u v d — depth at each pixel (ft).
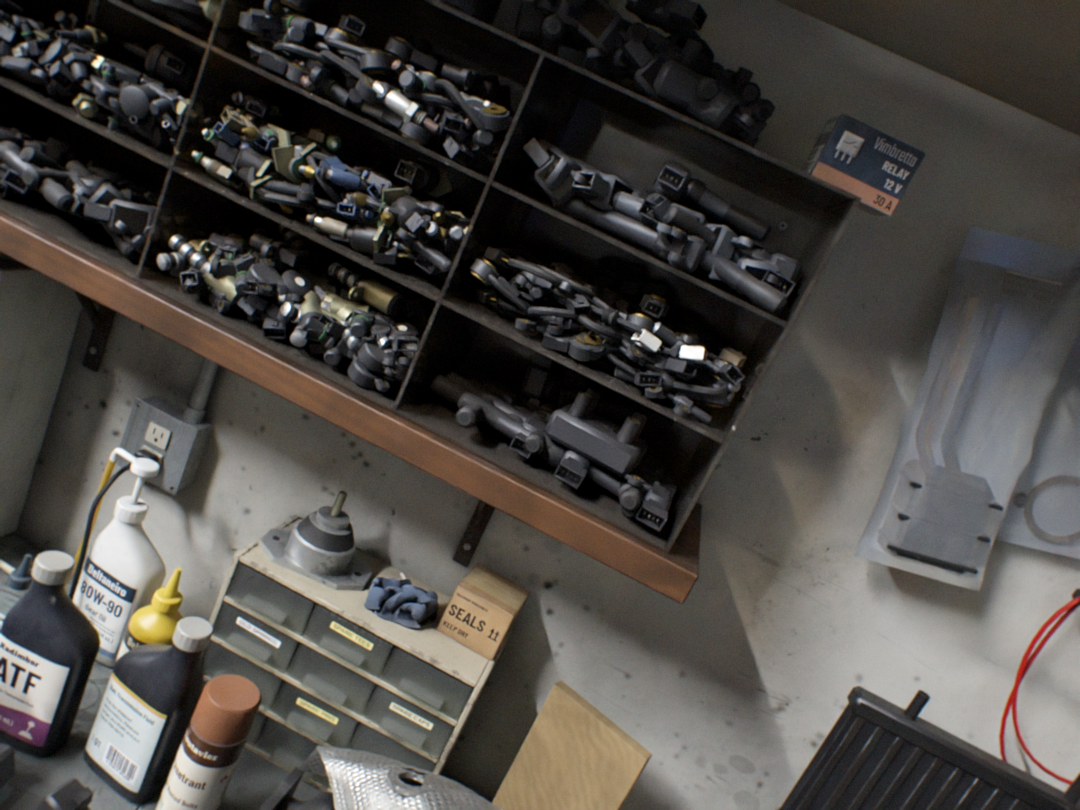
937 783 3.350
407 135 2.792
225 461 4.020
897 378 3.357
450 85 2.715
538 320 2.904
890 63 3.136
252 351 2.974
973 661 3.526
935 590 3.497
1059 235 3.144
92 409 4.103
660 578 2.853
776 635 3.668
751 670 3.723
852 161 2.624
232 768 3.058
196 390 3.867
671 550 2.935
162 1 2.844
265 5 2.783
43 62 2.992
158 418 3.877
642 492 3.012
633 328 2.793
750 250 2.739
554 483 3.040
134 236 3.113
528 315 2.912
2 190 3.204
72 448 4.171
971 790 3.319
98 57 3.022
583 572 3.782
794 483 3.520
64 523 4.271
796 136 3.249
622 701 3.874
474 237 3.118
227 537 4.103
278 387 2.983
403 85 2.742
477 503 3.813
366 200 2.878
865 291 3.314
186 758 2.981
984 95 3.098
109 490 4.179
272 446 3.955
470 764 4.098
